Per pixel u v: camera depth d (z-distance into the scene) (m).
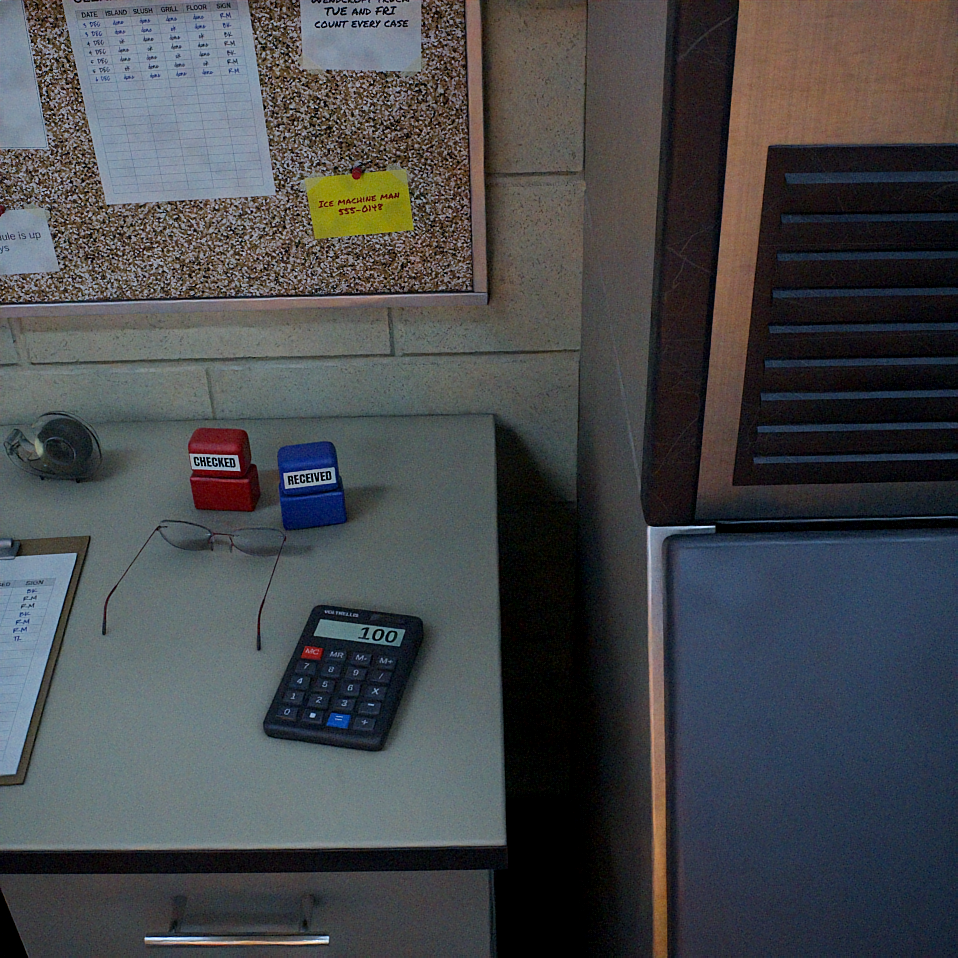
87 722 1.050
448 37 1.184
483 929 1.022
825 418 0.751
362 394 1.423
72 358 1.395
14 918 1.016
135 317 1.367
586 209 1.223
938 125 0.651
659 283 0.703
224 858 0.949
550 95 1.230
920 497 0.787
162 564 1.217
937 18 0.620
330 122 1.230
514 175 1.277
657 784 0.807
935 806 0.767
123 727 1.045
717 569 0.768
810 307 0.703
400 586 1.183
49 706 1.066
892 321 0.714
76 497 1.310
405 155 1.250
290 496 1.235
